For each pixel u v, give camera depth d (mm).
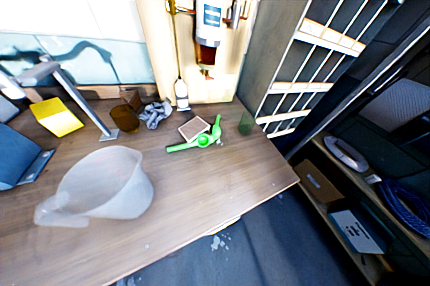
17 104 408
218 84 586
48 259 194
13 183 243
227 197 326
